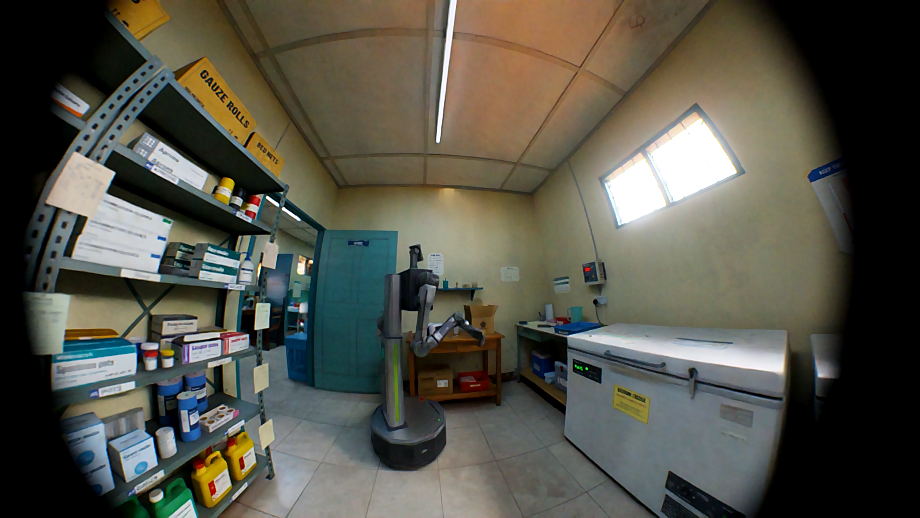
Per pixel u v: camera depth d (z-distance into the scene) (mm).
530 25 641
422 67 975
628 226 1119
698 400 249
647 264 953
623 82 805
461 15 638
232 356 515
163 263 401
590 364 810
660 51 484
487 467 735
